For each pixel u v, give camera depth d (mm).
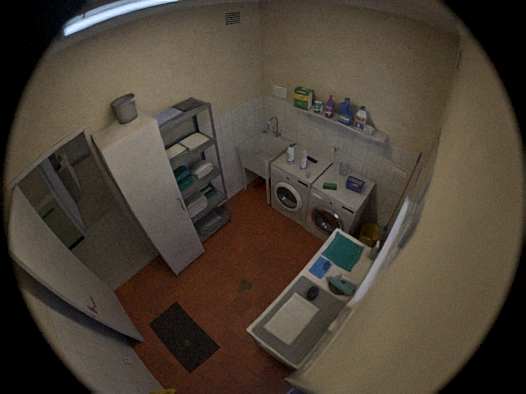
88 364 945
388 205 2710
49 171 2542
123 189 1649
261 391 1762
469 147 374
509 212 127
